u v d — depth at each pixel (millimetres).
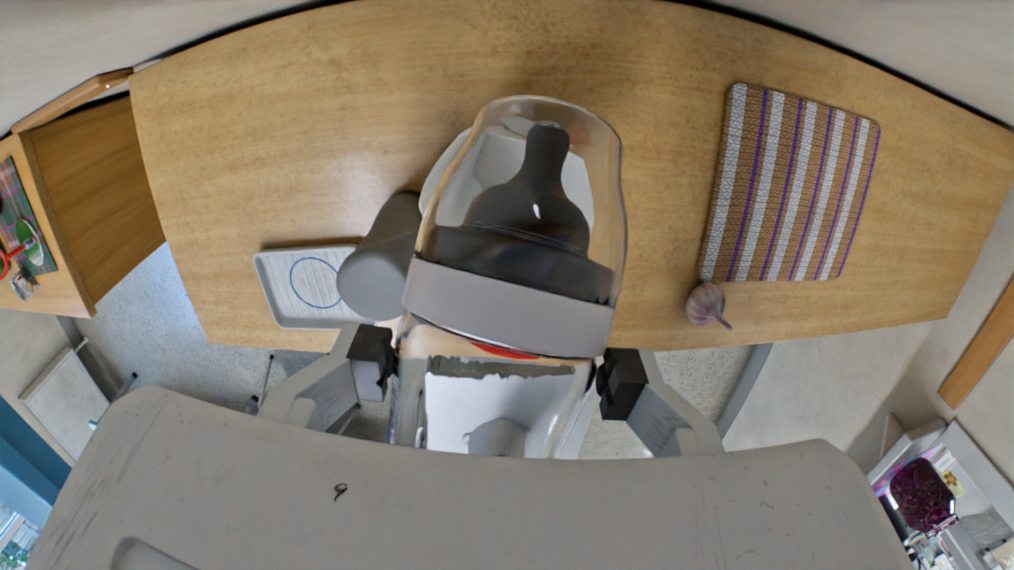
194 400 74
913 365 617
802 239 406
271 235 434
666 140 365
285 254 443
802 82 310
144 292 1450
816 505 59
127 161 570
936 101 275
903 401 635
